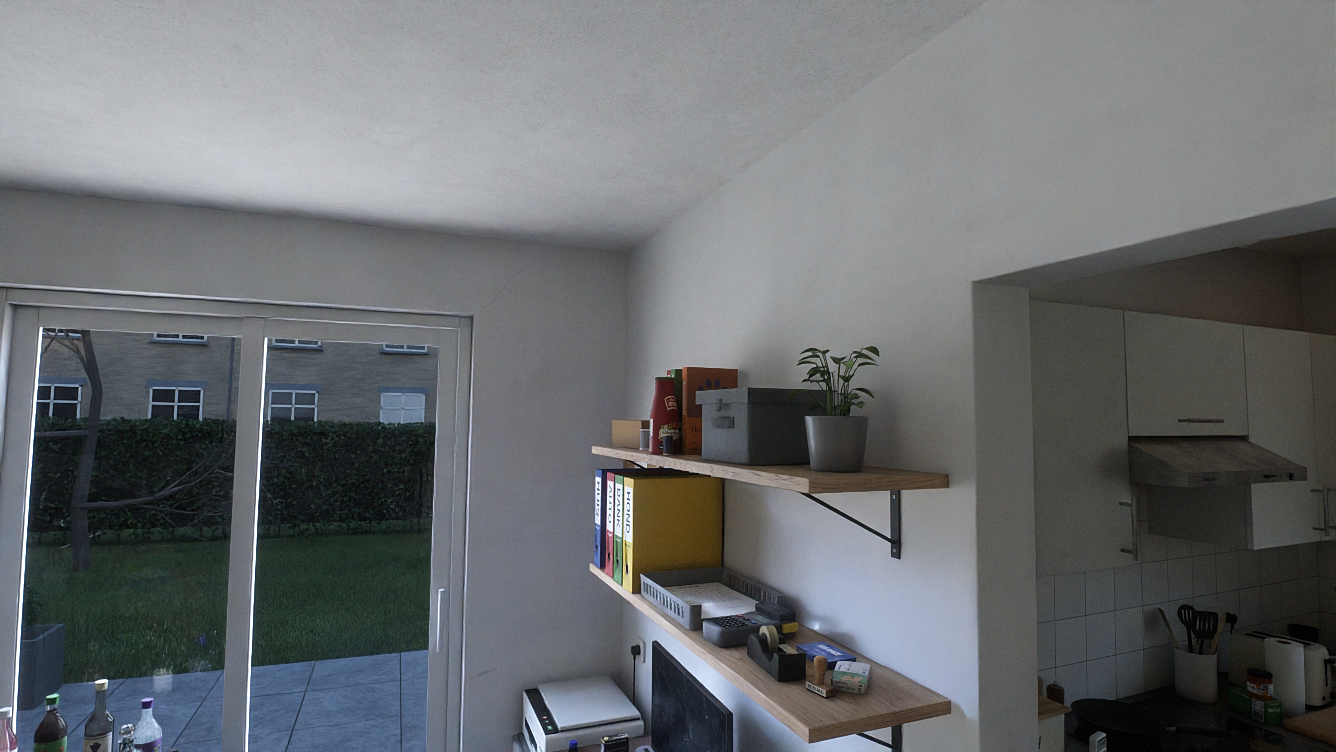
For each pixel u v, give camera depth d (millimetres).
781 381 1723
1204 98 816
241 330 2489
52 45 1296
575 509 2784
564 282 2832
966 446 1151
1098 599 2217
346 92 1501
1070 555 1721
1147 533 2335
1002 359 1171
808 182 1642
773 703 1141
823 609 1514
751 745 1785
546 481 2746
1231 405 2038
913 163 1300
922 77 1285
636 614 2665
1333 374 2289
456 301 2659
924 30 1236
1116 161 920
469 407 2738
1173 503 2265
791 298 1695
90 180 2067
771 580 1728
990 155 1126
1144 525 2331
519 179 2051
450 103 1554
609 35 1270
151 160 1904
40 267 2156
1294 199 725
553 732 2260
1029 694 1144
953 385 1185
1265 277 2746
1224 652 2465
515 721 2633
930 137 1260
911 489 1151
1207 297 2576
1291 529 2124
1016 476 1165
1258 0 762
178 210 2318
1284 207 734
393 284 2574
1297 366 2201
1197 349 1989
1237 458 1881
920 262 1273
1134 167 896
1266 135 752
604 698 2504
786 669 1234
